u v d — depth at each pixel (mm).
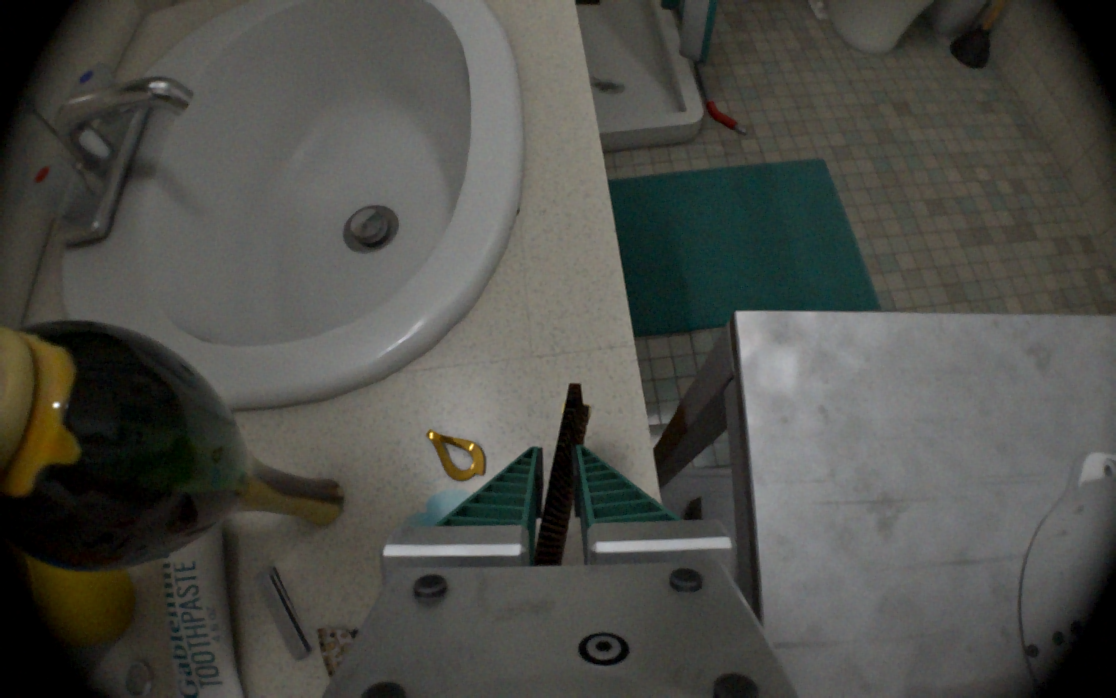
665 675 70
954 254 1245
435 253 342
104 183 367
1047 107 1340
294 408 316
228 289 453
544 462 296
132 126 394
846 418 302
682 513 908
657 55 1539
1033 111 1401
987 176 1335
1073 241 1244
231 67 462
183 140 425
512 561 108
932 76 1491
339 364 313
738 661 72
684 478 931
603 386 311
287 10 467
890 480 287
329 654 257
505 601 90
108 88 324
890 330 322
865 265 1235
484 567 108
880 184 1337
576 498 179
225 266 460
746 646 75
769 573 273
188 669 245
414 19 481
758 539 280
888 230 1281
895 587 265
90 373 122
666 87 1484
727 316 1202
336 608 270
